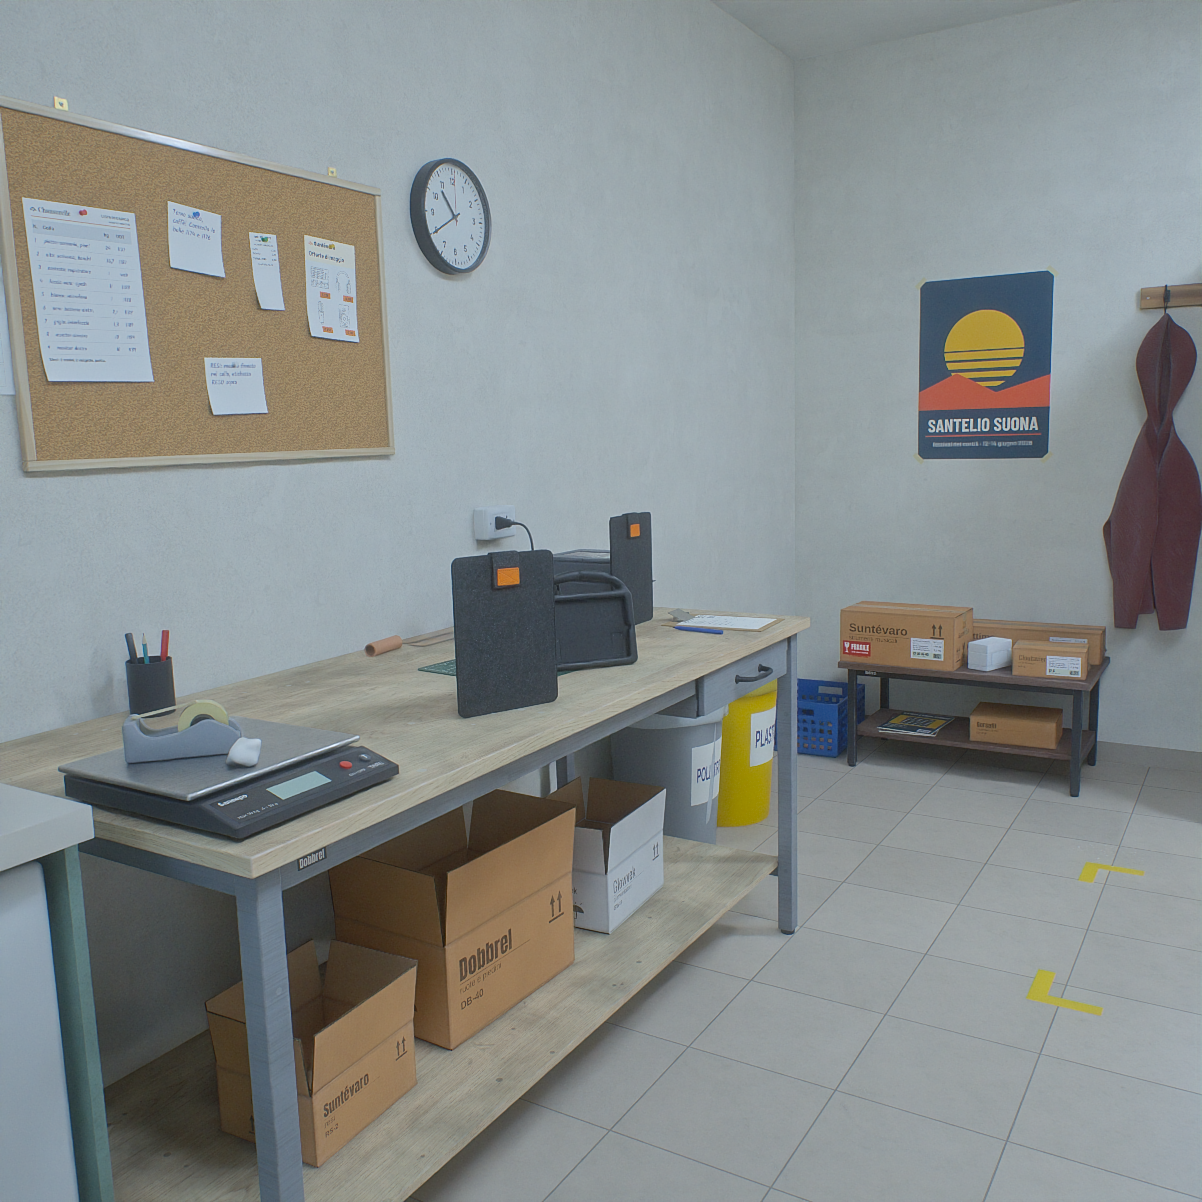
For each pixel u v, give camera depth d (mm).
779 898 2890
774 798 3960
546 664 1974
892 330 4470
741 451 4290
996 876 3229
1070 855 3369
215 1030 1769
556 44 3087
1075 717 3843
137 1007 2092
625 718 2093
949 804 3847
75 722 1951
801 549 4808
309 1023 1982
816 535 4763
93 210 1914
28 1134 1309
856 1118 2122
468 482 2858
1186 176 3865
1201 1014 2456
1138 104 3910
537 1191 1943
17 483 1838
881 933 2889
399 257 2593
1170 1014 2459
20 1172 1303
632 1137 2084
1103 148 3986
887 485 4571
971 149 4218
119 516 2003
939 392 4408
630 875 2561
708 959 2774
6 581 1831
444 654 2452
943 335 4368
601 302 3361
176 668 2125
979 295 4277
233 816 1347
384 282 2529
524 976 2204
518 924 2177
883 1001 2549
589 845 2458
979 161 4209
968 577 4452
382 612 2609
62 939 1341
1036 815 3717
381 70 2509
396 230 2579
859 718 4672
